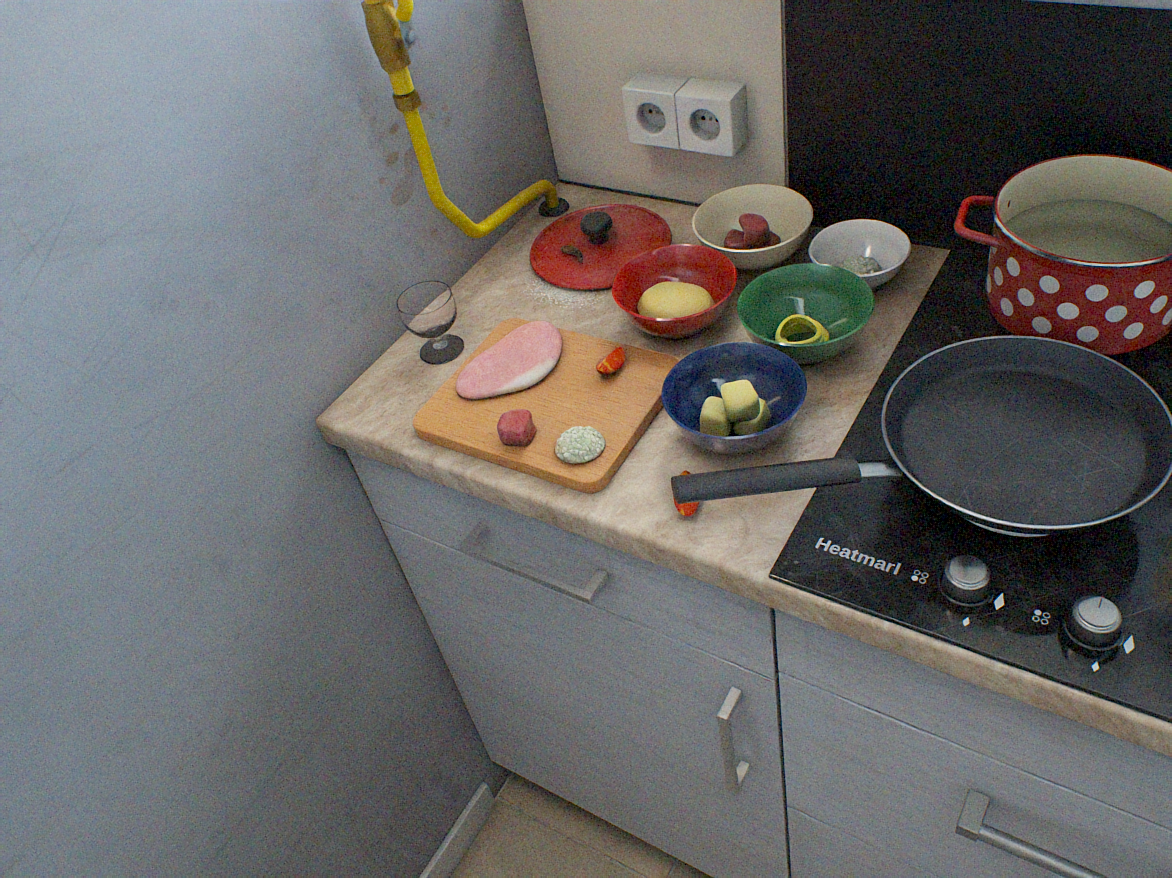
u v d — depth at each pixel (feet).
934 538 2.846
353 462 3.900
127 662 3.272
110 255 2.842
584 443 3.215
